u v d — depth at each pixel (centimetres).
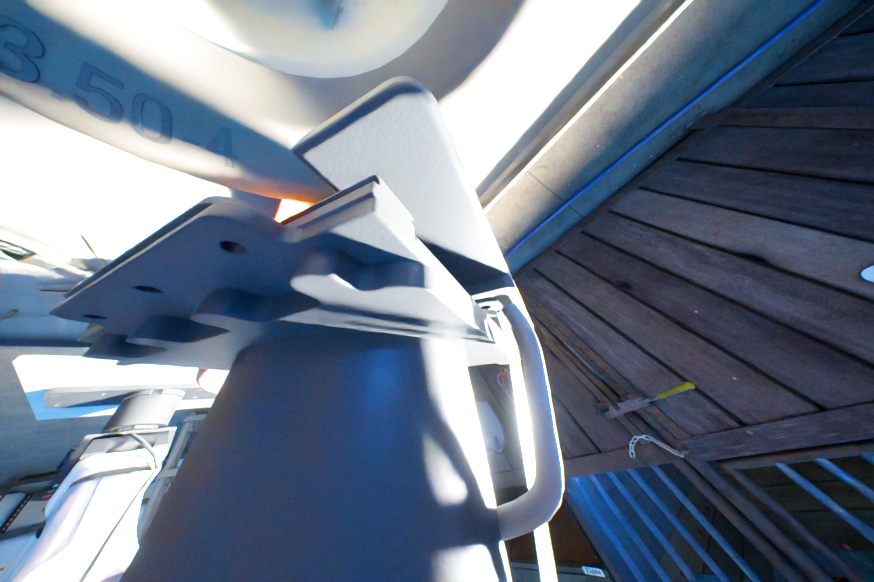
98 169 13.6
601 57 15.7
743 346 72.9
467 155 11.8
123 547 16.5
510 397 129.2
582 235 121.7
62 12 6.0
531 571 105.3
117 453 26.1
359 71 9.2
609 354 99.3
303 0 8.3
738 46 77.0
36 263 15.9
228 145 8.7
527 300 137.3
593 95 16.5
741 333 73.9
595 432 100.6
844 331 61.1
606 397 100.5
